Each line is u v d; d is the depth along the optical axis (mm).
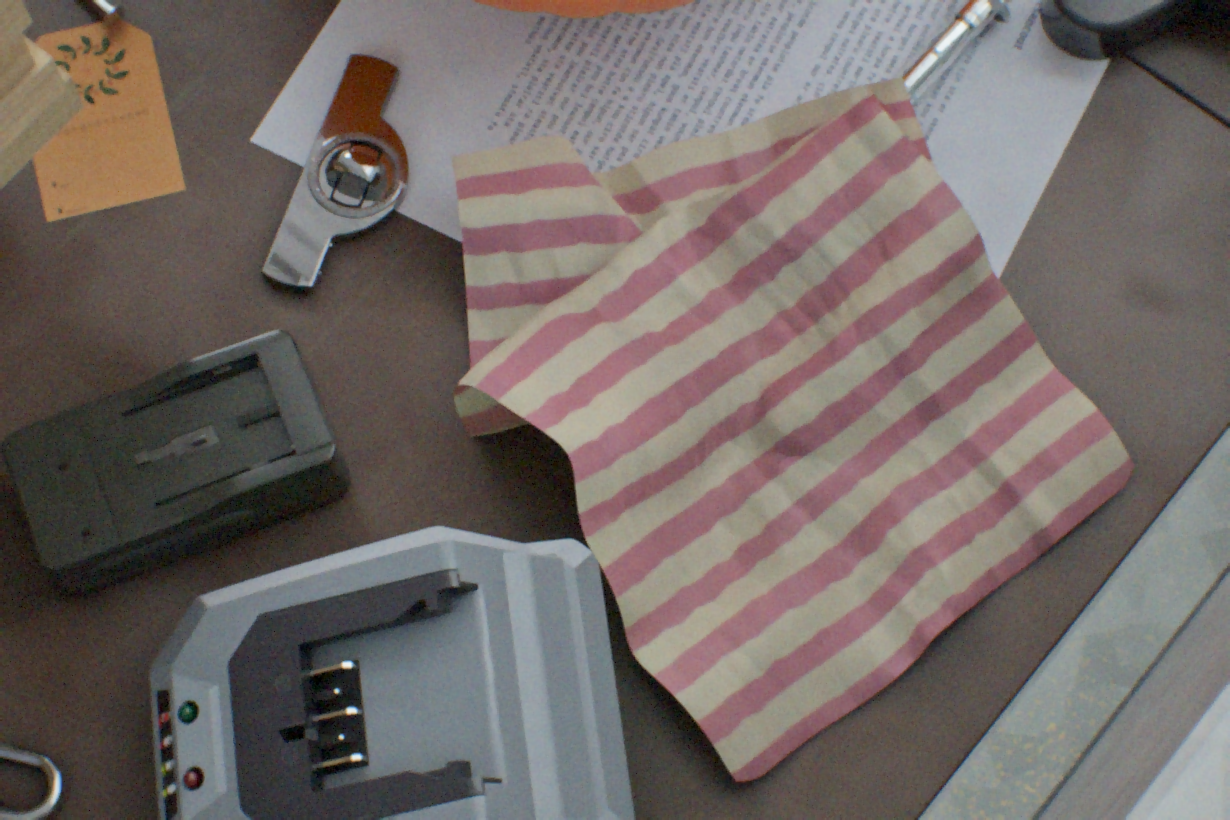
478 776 676
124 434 750
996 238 815
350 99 826
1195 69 840
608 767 699
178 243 813
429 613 694
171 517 740
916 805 746
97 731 752
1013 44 842
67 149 825
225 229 815
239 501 743
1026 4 848
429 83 835
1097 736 751
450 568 688
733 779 748
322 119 830
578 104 833
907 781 748
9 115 712
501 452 787
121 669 760
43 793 745
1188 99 838
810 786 748
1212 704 459
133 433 750
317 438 743
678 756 751
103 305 805
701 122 830
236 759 701
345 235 808
